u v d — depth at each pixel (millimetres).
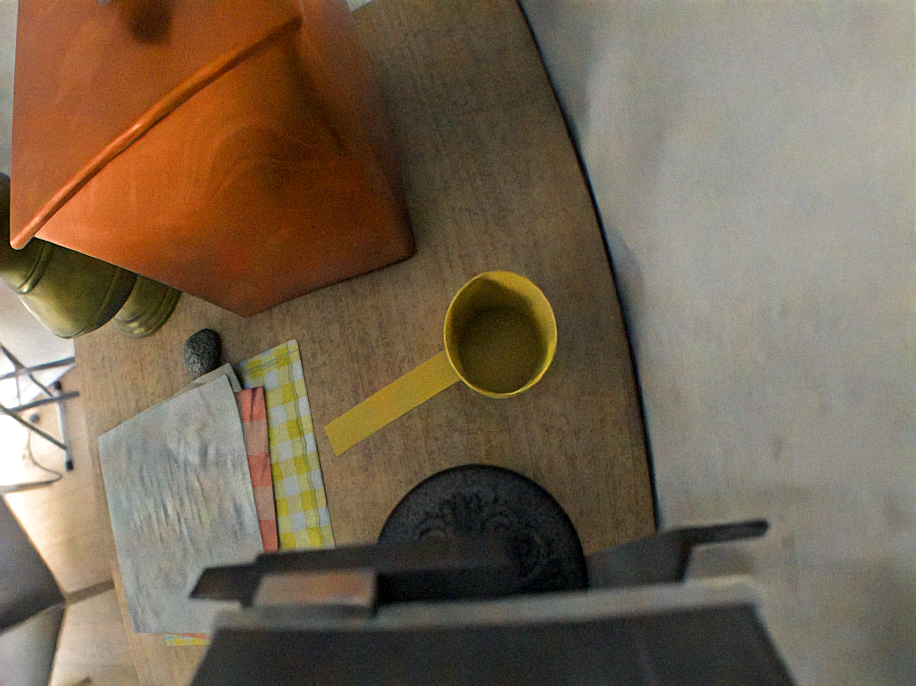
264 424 326
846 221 55
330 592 72
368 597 68
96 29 111
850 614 73
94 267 254
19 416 1145
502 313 244
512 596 68
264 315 314
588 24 134
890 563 59
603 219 209
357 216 201
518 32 200
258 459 333
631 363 219
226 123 123
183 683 414
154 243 187
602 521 241
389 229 219
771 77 60
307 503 323
